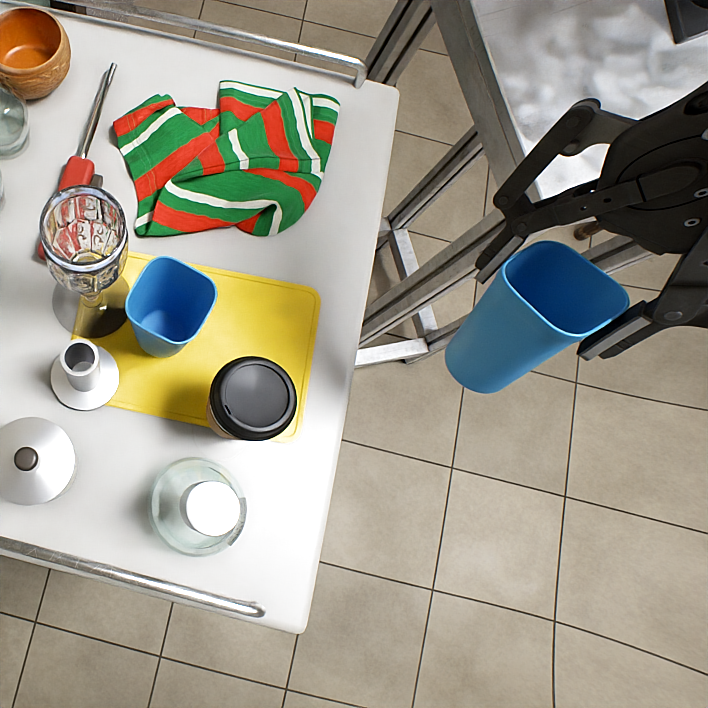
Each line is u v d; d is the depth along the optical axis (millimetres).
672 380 1482
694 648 1359
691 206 294
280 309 561
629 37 594
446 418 1462
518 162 582
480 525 1408
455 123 1635
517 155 582
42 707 1326
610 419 1461
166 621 1364
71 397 535
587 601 1372
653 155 292
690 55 588
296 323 558
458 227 1569
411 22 710
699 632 1366
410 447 1447
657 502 1420
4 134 602
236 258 574
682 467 1438
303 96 607
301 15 1708
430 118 1638
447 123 1635
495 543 1399
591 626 1361
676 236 300
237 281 567
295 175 578
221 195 574
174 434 538
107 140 600
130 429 539
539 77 589
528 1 606
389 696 1329
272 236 579
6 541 486
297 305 562
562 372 1487
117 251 405
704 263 298
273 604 508
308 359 551
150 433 539
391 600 1373
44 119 605
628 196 297
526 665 1342
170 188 573
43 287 568
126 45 624
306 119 594
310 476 531
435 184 1212
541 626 1360
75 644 1354
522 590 1376
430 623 1362
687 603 1376
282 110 591
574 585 1379
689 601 1377
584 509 1415
